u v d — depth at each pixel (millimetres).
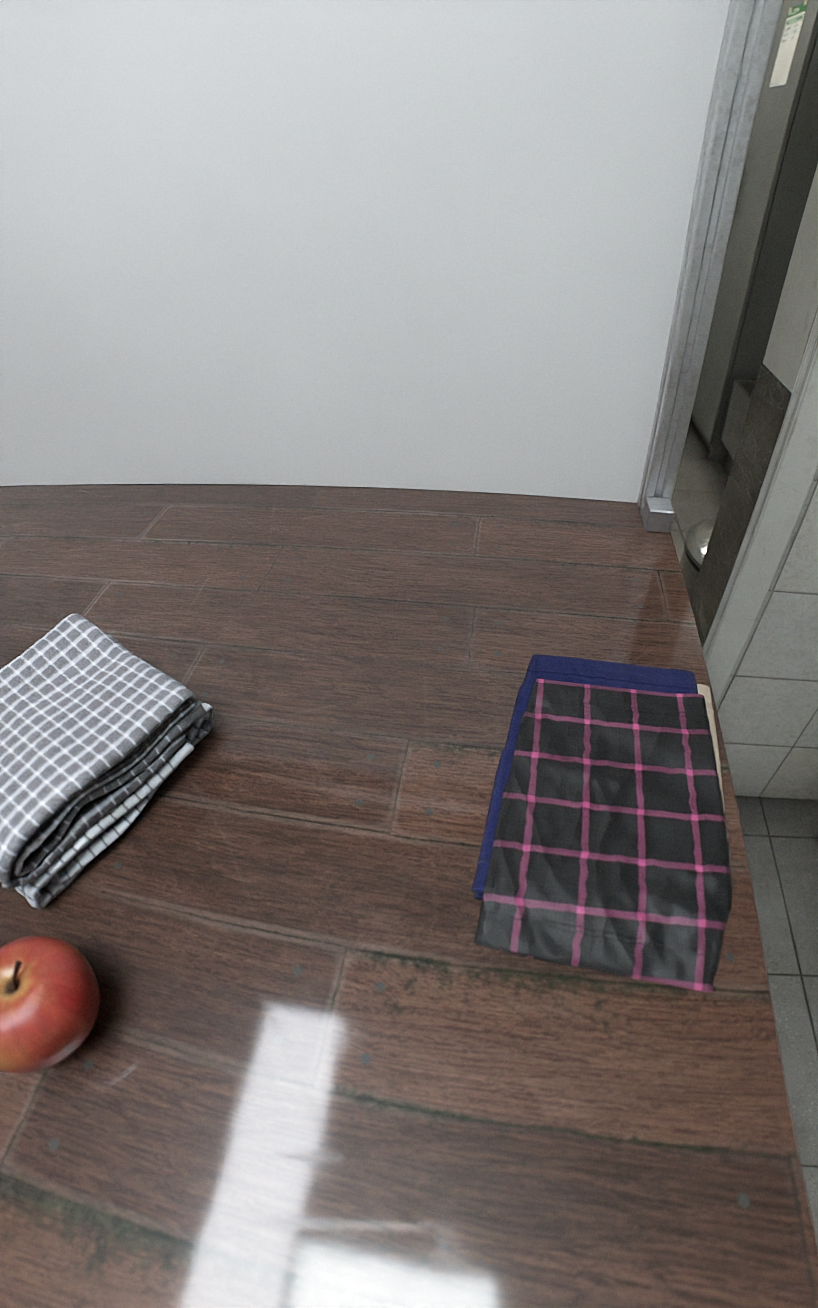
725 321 2170
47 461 743
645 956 295
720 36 359
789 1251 205
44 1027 240
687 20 356
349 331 570
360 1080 267
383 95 421
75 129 464
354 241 508
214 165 474
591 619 509
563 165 436
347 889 345
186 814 386
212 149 465
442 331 556
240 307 567
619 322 518
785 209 1740
